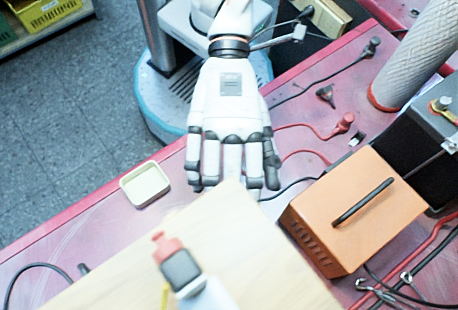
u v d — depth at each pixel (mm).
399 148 679
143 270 311
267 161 506
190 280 239
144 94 1506
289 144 771
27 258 672
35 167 1653
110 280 307
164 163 750
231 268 312
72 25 1981
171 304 300
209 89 508
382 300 642
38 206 1581
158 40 1350
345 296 654
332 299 304
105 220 702
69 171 1647
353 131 786
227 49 510
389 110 793
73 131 1727
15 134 1717
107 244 684
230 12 507
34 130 1726
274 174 497
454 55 934
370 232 574
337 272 591
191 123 497
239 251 318
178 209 712
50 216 1565
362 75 844
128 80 1846
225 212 332
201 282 245
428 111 590
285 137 778
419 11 982
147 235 322
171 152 760
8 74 1850
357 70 850
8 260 670
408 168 690
